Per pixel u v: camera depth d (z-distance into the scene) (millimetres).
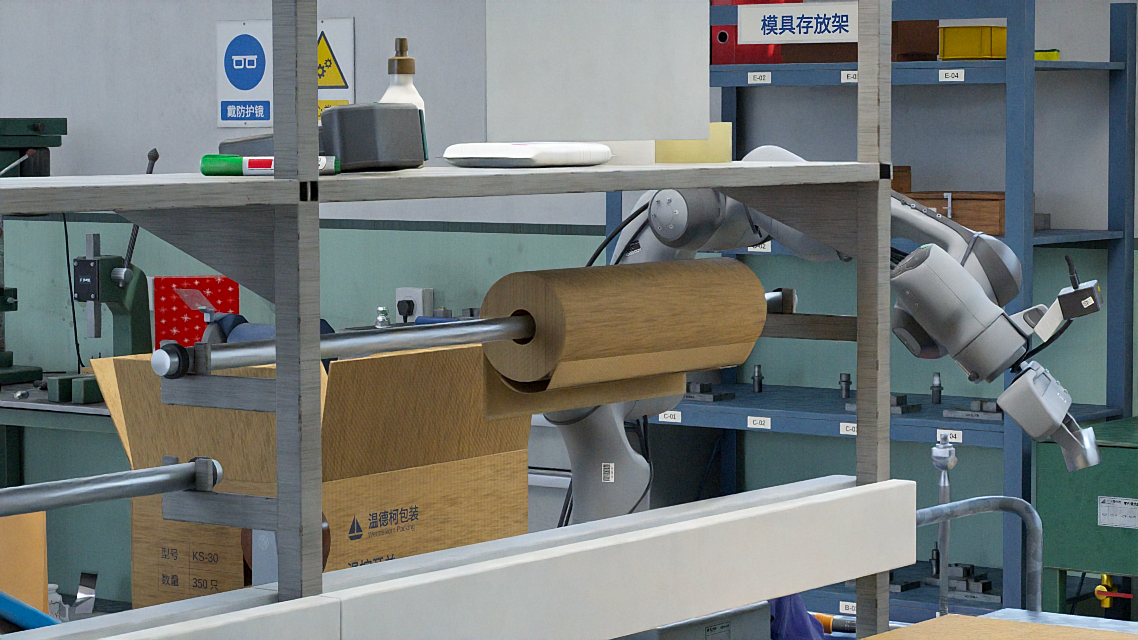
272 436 3408
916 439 5779
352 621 2686
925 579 6003
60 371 7860
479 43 6970
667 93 3175
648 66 3144
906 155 6302
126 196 2481
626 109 3114
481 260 7004
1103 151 6028
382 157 2877
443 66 7039
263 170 2819
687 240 3961
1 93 7947
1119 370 5989
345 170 2870
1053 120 6091
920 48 5941
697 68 3219
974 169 6206
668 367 3356
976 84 6192
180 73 7551
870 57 3480
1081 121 6054
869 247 3496
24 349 7951
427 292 7076
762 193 3596
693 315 3348
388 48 7137
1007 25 5604
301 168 2658
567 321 3154
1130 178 5972
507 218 6951
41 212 2404
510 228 6947
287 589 2690
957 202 5803
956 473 6273
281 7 2654
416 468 3551
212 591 3493
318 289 2683
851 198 3522
